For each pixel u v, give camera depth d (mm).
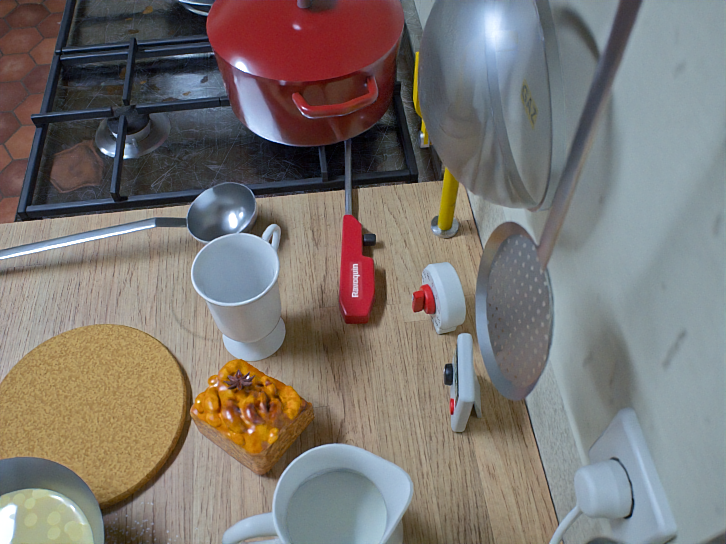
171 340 705
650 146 370
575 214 489
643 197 385
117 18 1073
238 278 677
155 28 1056
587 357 494
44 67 2361
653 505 392
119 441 630
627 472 439
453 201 739
